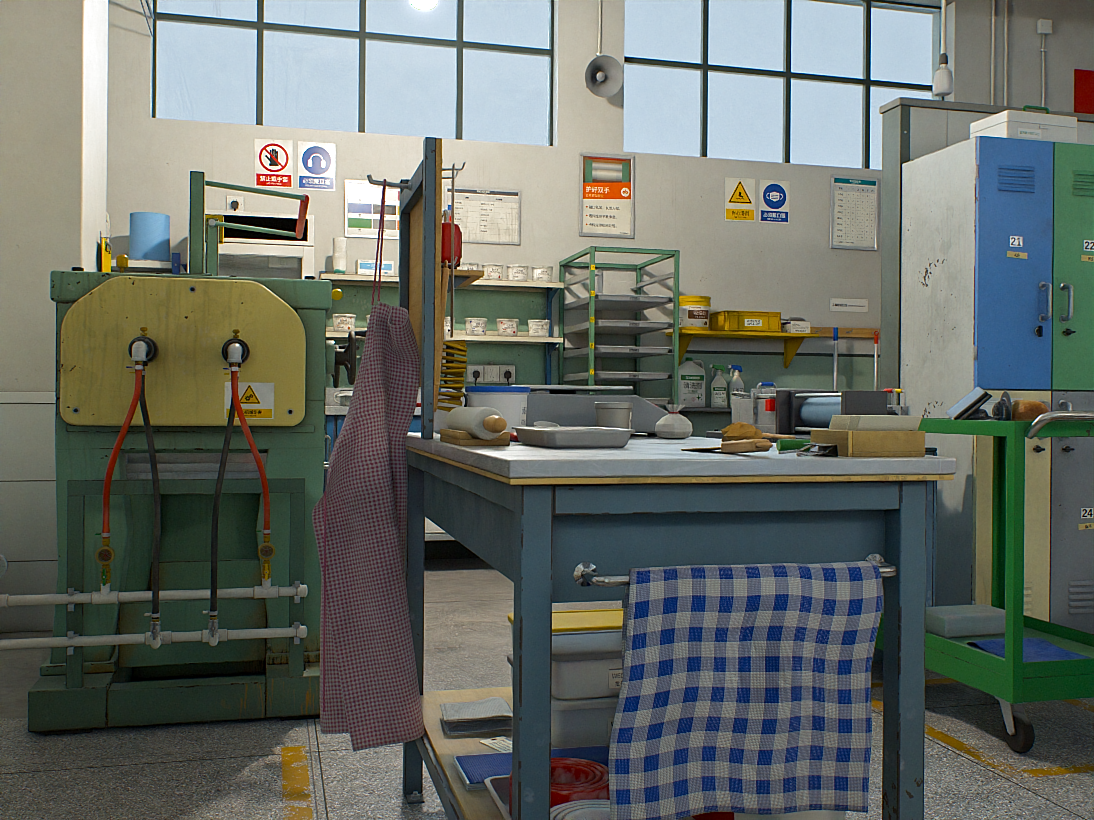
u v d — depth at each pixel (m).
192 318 2.919
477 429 1.640
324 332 3.105
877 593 1.320
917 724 1.419
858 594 1.316
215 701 2.879
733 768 1.270
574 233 6.209
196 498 3.903
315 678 2.945
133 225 5.318
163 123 5.644
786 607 1.282
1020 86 6.959
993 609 3.229
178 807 2.296
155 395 2.895
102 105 4.527
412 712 2.099
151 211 5.631
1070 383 3.688
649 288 6.325
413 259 2.309
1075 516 3.695
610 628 2.254
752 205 6.485
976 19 6.875
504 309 6.104
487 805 1.726
